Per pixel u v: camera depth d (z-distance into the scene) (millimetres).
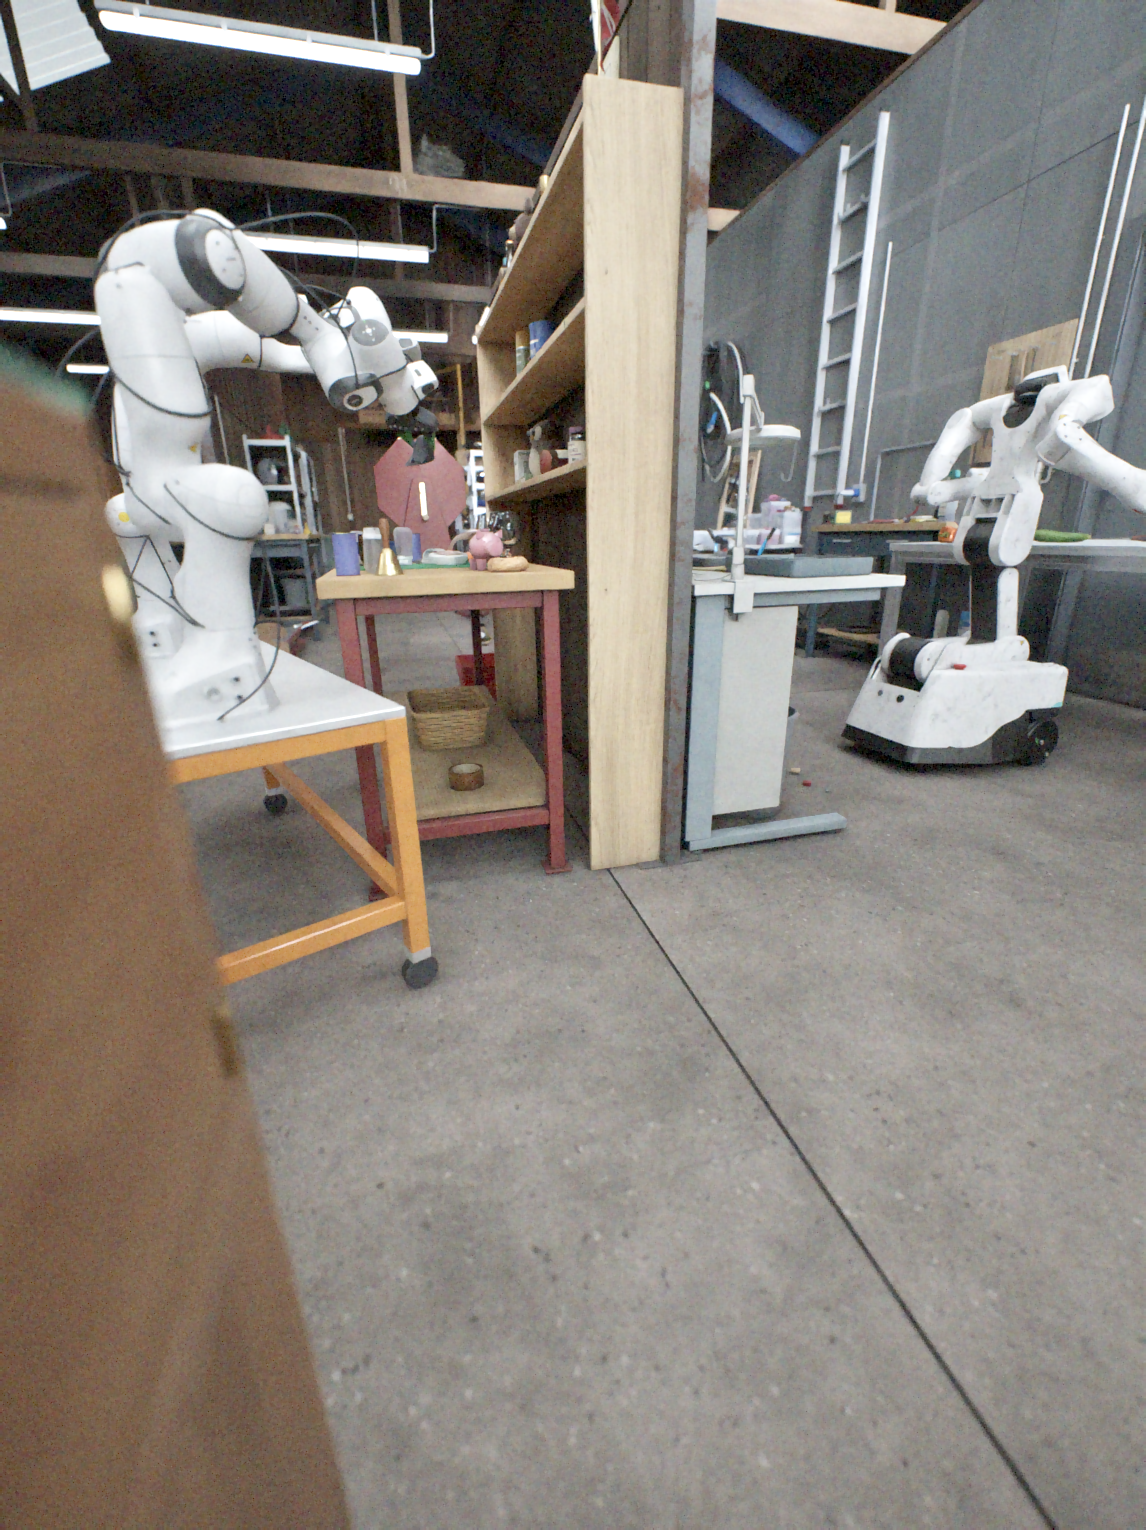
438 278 11279
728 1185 900
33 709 201
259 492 987
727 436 1876
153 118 7018
